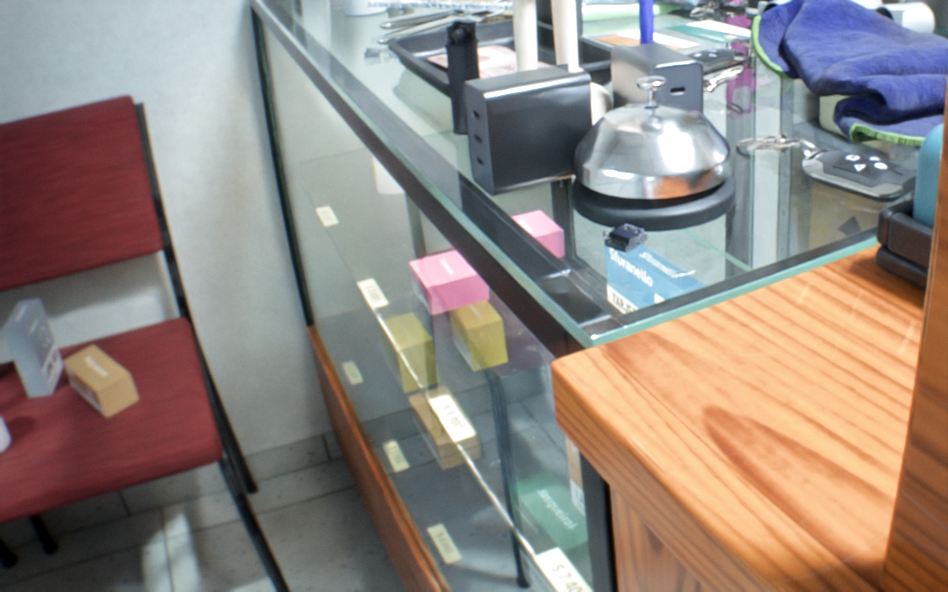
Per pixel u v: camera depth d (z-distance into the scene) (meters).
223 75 1.301
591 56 0.670
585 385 0.286
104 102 1.140
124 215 1.177
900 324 0.318
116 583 1.199
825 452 0.250
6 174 1.053
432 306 0.905
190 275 1.349
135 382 1.064
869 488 0.233
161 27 1.219
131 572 1.229
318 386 1.544
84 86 1.165
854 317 0.324
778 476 0.240
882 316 0.324
